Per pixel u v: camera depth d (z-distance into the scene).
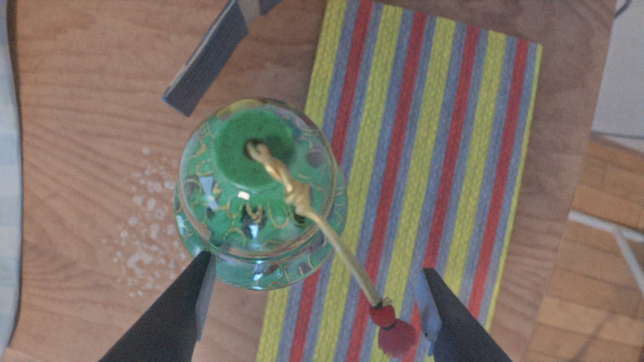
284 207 0.111
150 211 0.376
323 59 0.377
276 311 0.379
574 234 1.223
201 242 0.164
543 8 0.390
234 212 0.109
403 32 0.380
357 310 0.382
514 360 0.395
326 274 0.380
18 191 0.367
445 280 0.386
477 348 0.120
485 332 0.127
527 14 0.390
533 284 0.394
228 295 0.381
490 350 0.120
